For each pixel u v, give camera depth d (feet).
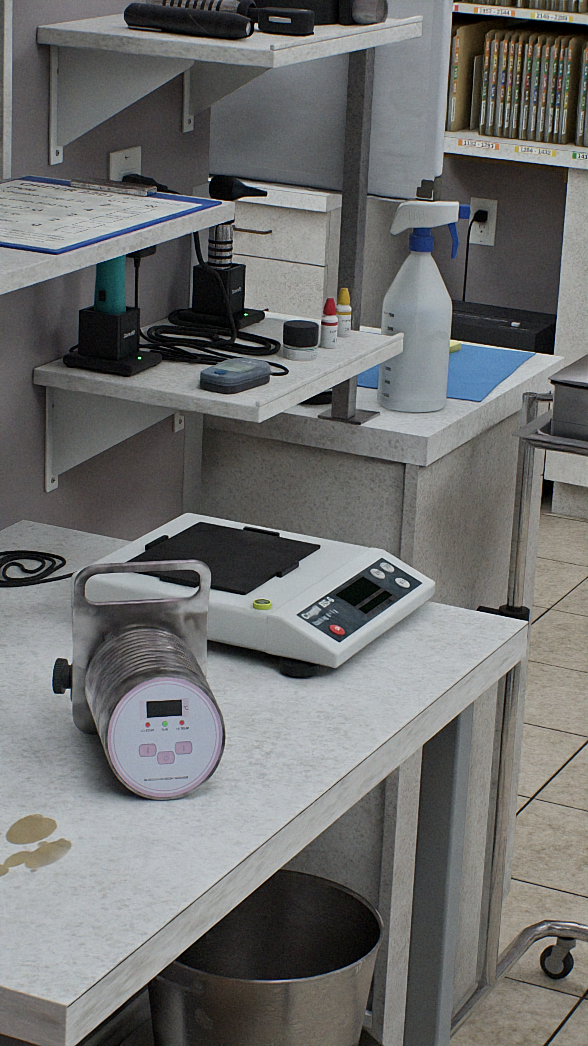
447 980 8.243
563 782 13.821
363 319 18.851
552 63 17.740
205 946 10.082
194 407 8.354
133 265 9.157
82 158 8.675
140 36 8.081
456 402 10.079
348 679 7.372
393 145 9.380
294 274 18.144
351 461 9.776
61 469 8.822
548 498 19.130
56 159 8.488
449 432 9.757
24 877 5.995
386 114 9.359
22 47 8.186
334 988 9.301
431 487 9.772
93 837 6.231
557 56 17.692
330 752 6.828
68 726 6.924
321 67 9.429
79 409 8.719
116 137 8.871
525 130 17.944
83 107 8.384
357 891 10.307
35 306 8.558
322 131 9.498
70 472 8.994
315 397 9.923
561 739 14.427
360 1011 9.549
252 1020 9.246
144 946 5.712
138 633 6.712
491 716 10.976
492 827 10.659
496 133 18.085
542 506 18.917
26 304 8.500
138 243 7.397
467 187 19.363
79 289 8.819
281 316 11.462
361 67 9.265
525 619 10.346
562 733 14.517
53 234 7.228
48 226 7.343
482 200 19.317
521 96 17.907
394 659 7.552
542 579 17.231
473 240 19.442
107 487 9.276
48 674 7.301
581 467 18.303
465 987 11.336
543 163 17.735
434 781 7.995
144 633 6.715
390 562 7.970
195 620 6.820
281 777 6.647
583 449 9.191
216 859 6.140
